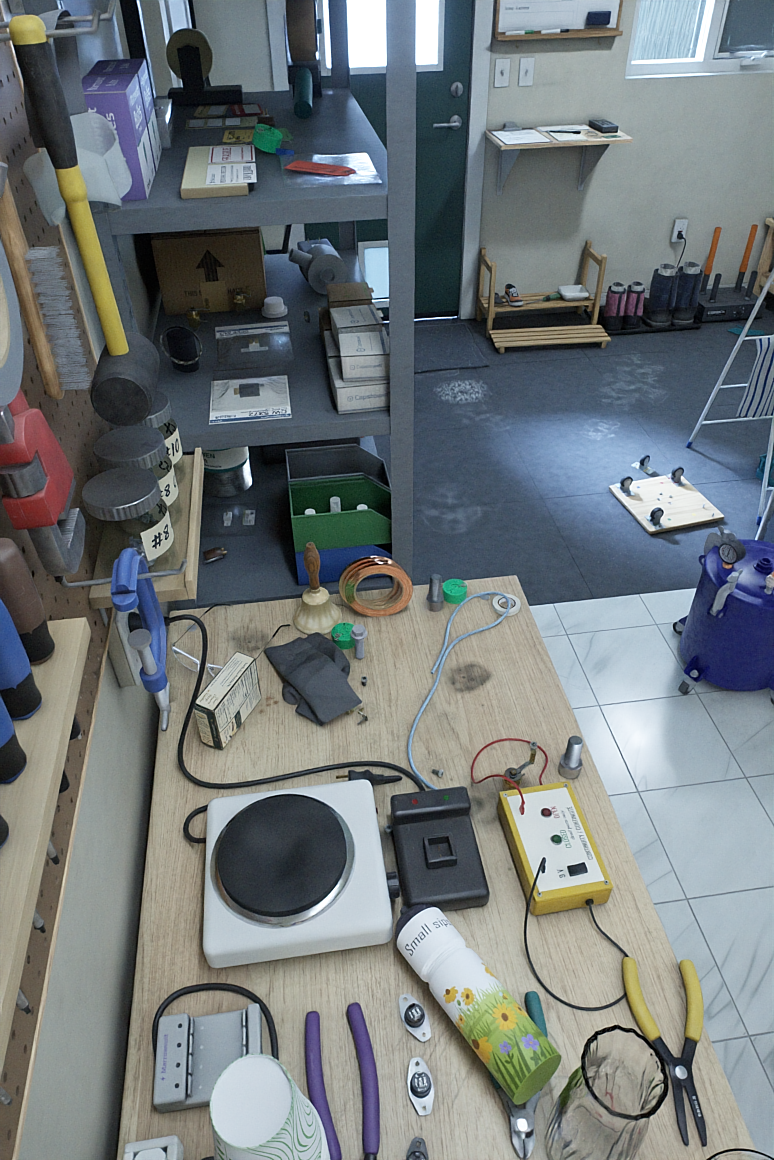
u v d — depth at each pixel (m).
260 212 1.009
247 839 0.932
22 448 0.526
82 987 0.759
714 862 1.967
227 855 0.917
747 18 3.870
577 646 2.545
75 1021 0.730
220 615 1.344
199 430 1.203
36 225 0.776
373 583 1.447
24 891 0.428
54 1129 0.654
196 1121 0.783
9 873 0.436
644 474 3.300
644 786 2.139
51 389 0.680
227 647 1.285
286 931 0.865
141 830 1.057
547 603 2.704
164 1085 0.781
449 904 0.927
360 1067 0.807
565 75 3.853
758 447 3.447
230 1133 0.494
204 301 1.537
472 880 0.940
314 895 0.878
